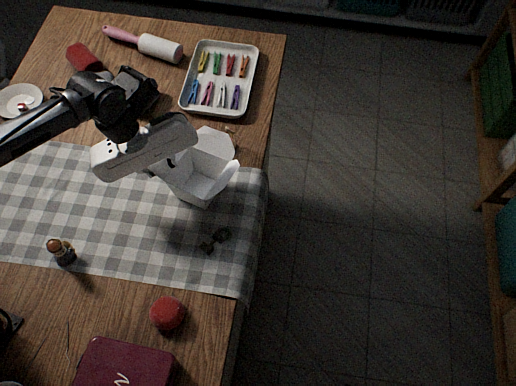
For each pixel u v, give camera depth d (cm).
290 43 252.3
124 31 123.2
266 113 115.8
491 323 181.2
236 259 96.3
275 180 209.8
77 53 116.5
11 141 63.5
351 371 170.9
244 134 112.4
